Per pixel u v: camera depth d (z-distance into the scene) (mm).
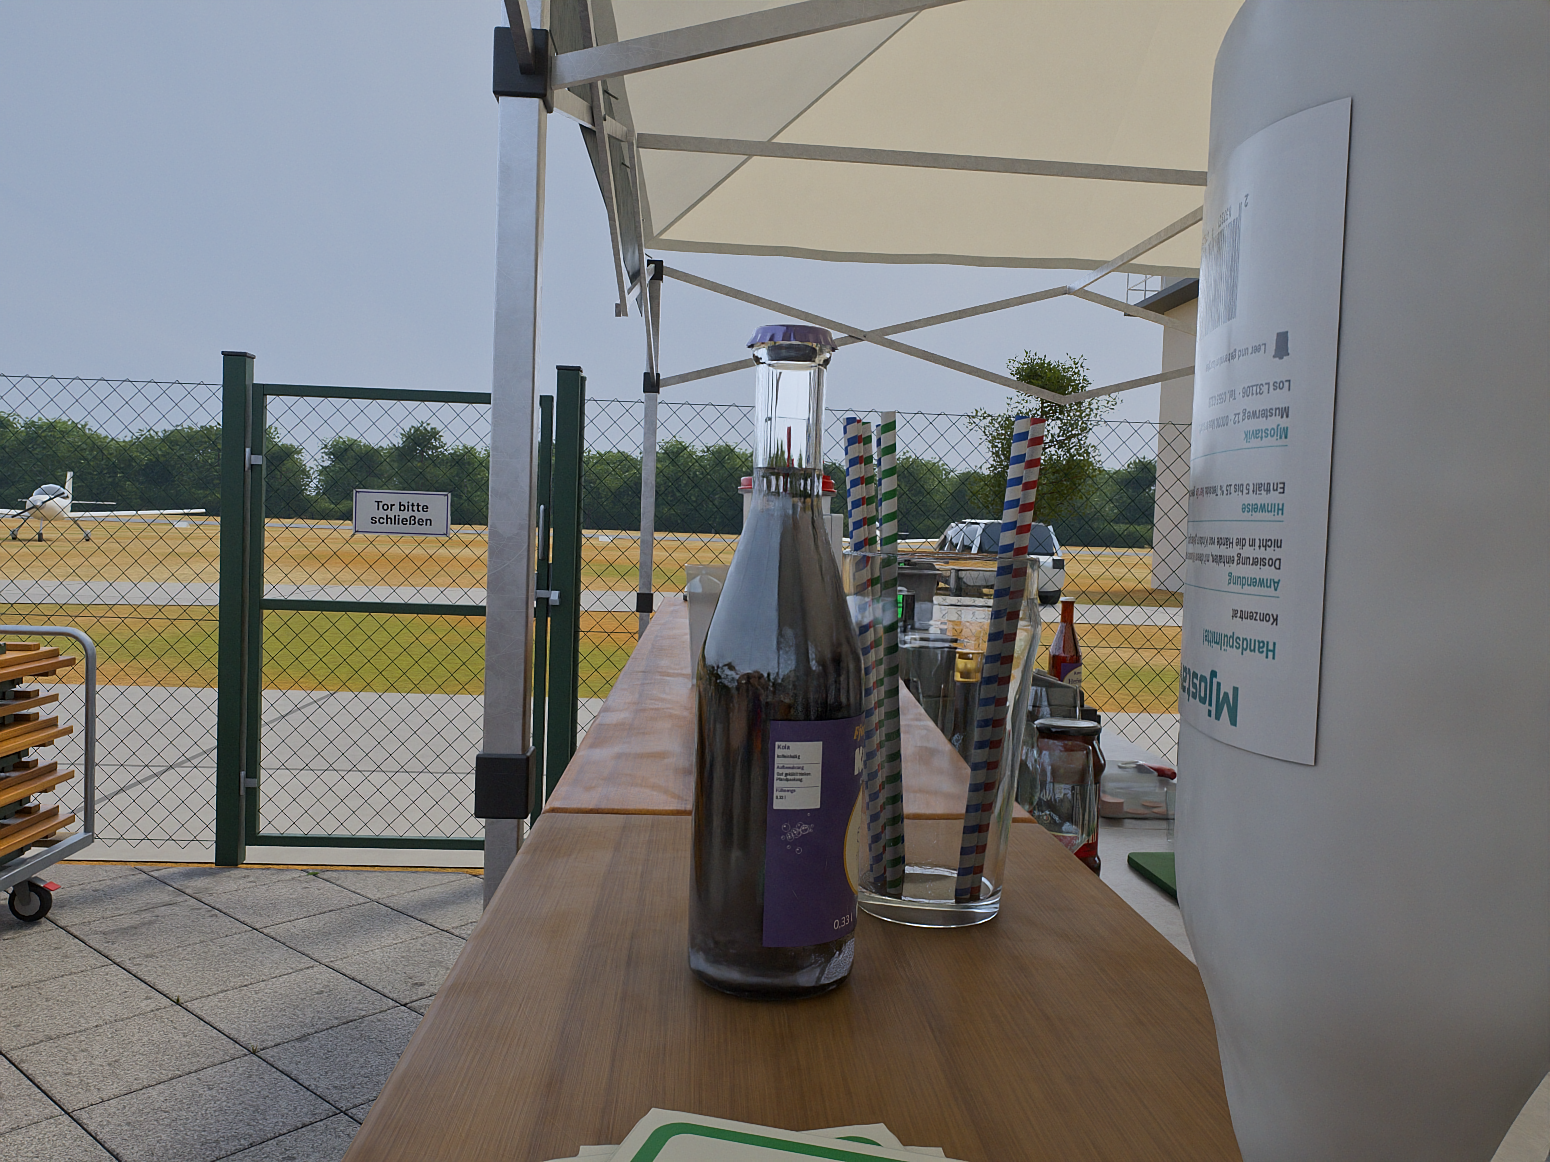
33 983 3181
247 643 4277
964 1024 388
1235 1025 217
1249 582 205
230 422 4182
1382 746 188
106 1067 2716
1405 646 186
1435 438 184
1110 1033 385
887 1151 296
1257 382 204
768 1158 291
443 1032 368
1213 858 215
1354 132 188
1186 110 3652
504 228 1249
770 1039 372
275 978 3262
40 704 3694
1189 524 242
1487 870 185
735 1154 292
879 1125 312
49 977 3215
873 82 3572
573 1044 363
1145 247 3433
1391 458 186
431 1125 312
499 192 1247
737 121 3322
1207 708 219
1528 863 184
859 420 513
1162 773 1906
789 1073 349
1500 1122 199
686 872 545
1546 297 181
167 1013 3014
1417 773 187
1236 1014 215
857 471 503
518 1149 302
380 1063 2784
